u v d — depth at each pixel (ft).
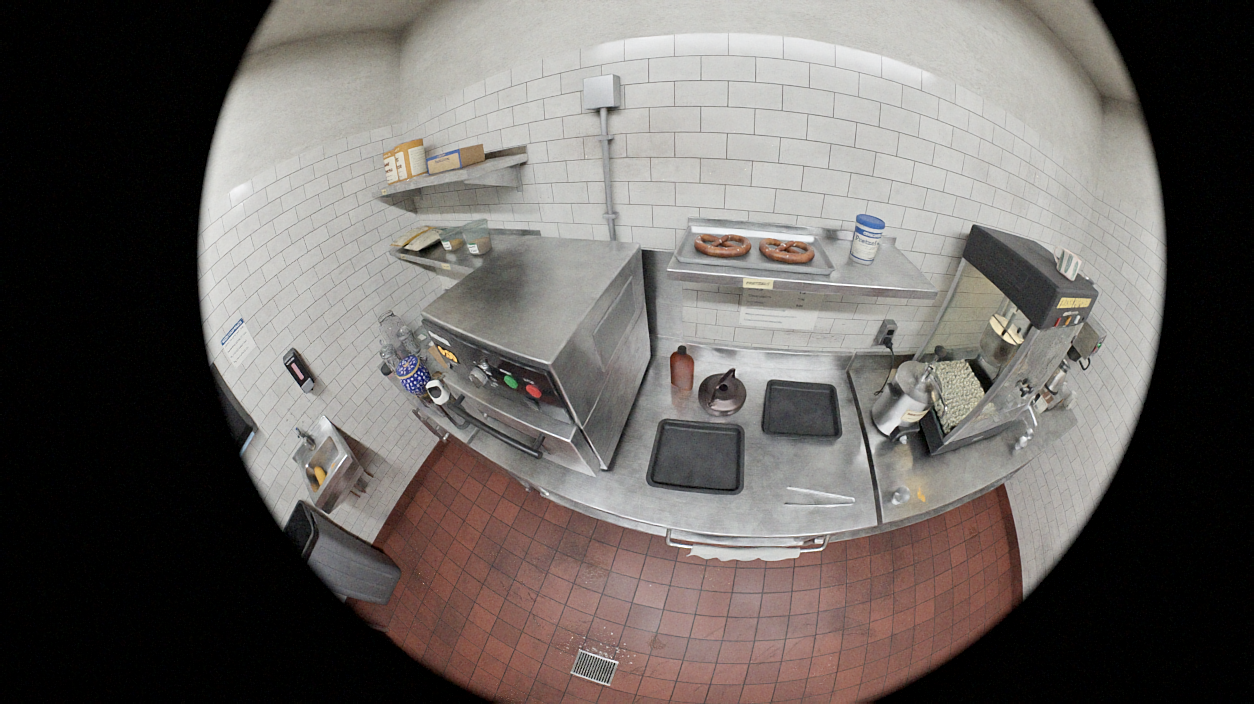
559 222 3.231
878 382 3.046
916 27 1.415
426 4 1.779
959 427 1.539
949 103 1.673
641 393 3.206
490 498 3.288
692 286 3.274
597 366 2.006
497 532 2.659
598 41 2.175
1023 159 1.492
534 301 1.910
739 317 3.338
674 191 2.794
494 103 2.633
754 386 3.276
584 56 2.268
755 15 1.834
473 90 2.573
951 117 1.732
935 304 2.702
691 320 3.515
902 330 2.981
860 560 2.151
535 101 2.567
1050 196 1.428
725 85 2.221
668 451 2.485
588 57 2.269
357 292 2.501
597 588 2.143
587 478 2.129
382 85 2.235
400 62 2.383
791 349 3.415
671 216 2.925
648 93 2.376
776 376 3.399
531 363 1.439
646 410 2.977
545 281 2.170
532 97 2.548
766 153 2.442
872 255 2.058
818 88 2.047
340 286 2.133
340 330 2.050
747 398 3.113
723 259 2.052
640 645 1.141
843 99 2.033
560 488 1.974
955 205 2.123
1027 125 1.268
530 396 1.600
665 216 2.938
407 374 2.311
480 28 2.138
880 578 1.612
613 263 2.463
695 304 3.386
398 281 3.459
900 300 2.801
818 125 2.209
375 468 1.897
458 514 2.659
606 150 2.612
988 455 1.378
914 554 1.731
